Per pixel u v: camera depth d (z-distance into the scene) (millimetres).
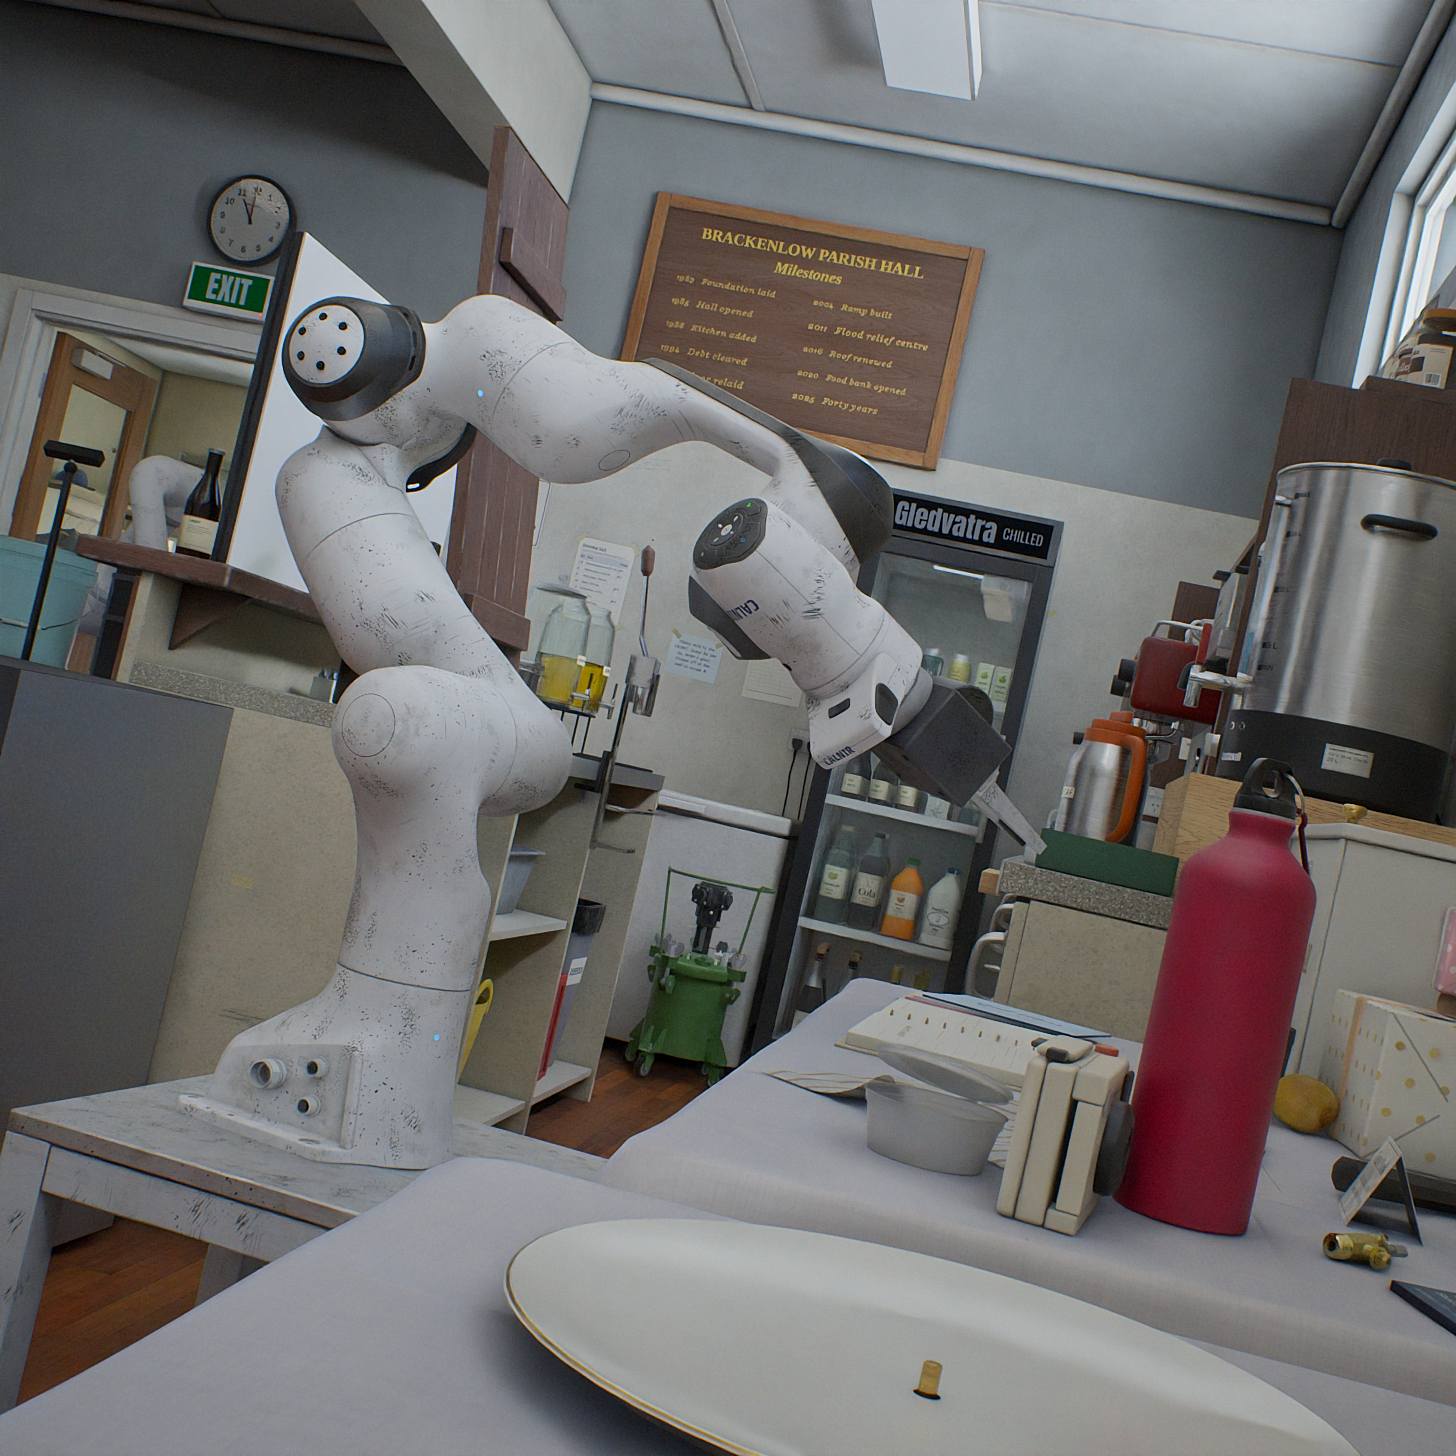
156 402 12003
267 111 7046
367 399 1534
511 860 4094
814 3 5748
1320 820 2341
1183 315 6541
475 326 1554
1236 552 6463
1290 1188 1216
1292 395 2881
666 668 6702
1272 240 6517
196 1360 484
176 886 2935
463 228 6913
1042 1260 860
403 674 1435
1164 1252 912
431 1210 684
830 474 1450
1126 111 6031
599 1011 5062
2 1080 2569
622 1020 6030
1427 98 4997
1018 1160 909
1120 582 6509
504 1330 565
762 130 6786
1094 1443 568
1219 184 6472
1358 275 5743
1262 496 6464
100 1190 1366
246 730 3124
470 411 1565
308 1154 1435
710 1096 1066
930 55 5690
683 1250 662
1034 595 5881
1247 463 6478
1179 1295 851
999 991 2283
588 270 6839
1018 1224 900
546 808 4431
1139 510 6517
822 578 1372
